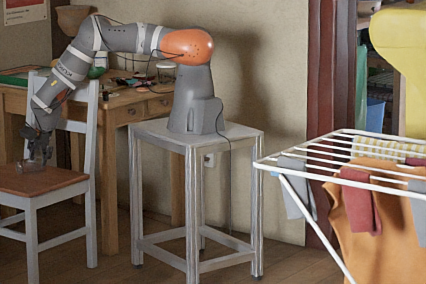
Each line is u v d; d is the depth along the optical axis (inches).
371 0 243.41
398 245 138.25
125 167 237.77
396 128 259.51
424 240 127.16
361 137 149.07
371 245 138.58
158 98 214.82
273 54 209.44
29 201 188.78
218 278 198.32
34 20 230.28
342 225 142.20
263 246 214.12
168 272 201.40
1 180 195.80
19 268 204.12
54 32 235.26
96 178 243.57
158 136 190.17
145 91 210.61
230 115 218.29
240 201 220.99
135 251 202.04
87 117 198.86
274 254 209.82
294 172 133.92
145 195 235.90
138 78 220.77
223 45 215.98
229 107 218.06
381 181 136.94
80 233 200.27
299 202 135.97
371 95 266.21
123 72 229.03
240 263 205.42
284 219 215.41
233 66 215.54
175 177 223.35
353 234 139.40
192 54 186.17
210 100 188.48
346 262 144.25
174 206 225.02
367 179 131.41
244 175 219.13
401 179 135.62
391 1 264.41
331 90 203.48
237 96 216.37
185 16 220.15
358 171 132.14
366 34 269.14
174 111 191.81
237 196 221.20
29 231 190.24
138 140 197.72
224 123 197.16
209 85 191.10
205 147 184.85
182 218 225.49
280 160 138.07
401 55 157.23
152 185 234.16
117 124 206.95
